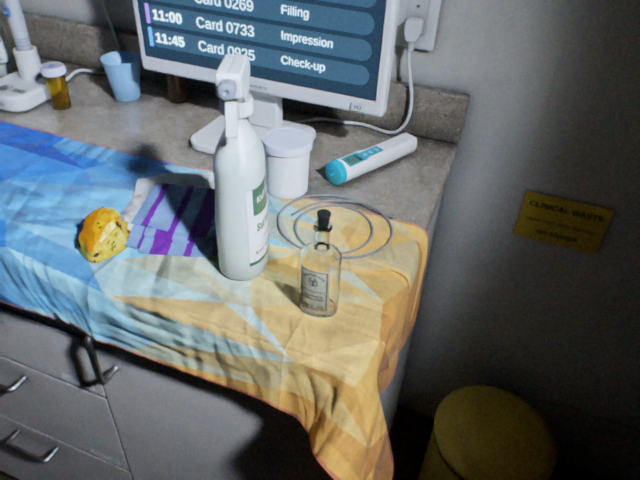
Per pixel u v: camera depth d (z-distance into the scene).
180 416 0.811
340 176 0.835
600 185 0.947
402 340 0.818
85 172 0.854
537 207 1.010
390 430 1.430
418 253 0.745
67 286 0.677
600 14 0.805
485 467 1.063
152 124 0.994
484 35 0.881
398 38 0.924
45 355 0.864
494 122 0.954
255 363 0.617
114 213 0.706
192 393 0.761
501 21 0.860
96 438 0.974
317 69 0.839
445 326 1.263
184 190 0.783
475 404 1.167
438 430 1.139
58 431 1.022
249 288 0.664
